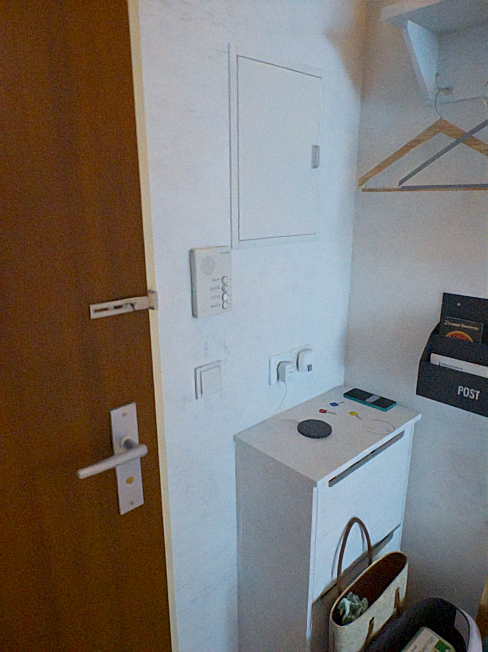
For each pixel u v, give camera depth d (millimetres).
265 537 1200
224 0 918
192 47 891
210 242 1021
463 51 1054
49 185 737
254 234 1098
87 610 965
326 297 1364
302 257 1250
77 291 806
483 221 1110
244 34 968
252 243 1102
